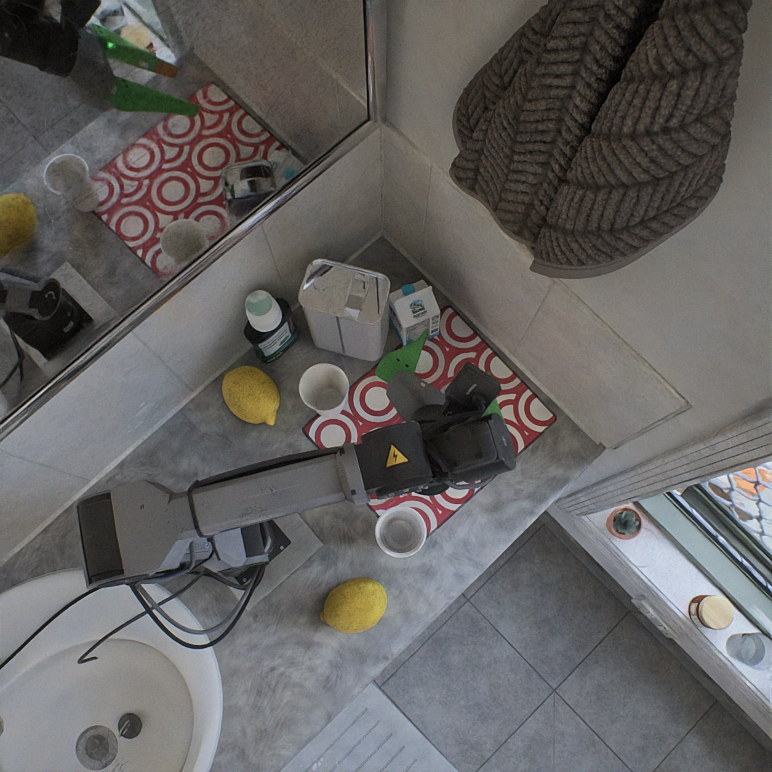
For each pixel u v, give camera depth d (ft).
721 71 1.324
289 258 3.334
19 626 3.386
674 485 3.327
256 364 3.752
